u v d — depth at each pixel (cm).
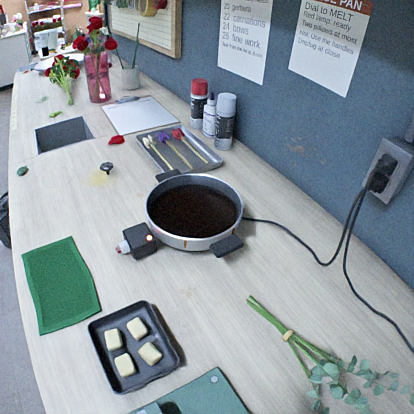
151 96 115.0
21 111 106.4
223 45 77.8
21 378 108.0
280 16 56.2
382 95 44.2
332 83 52.7
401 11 34.3
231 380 38.9
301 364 38.7
